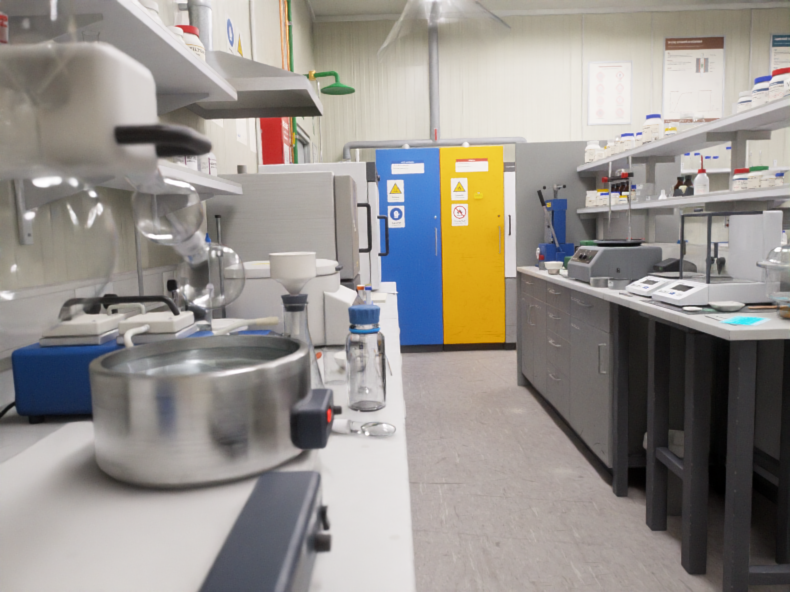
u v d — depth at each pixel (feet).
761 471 8.451
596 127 20.484
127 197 5.585
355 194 7.564
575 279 10.830
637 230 14.655
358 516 2.099
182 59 4.880
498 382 15.438
